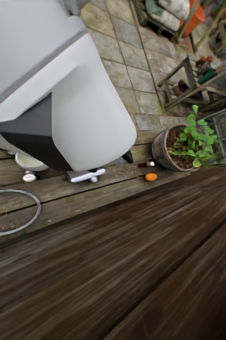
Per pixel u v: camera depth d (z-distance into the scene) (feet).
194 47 7.985
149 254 0.719
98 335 0.419
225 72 3.879
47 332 0.447
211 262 0.582
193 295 0.465
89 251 0.857
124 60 5.126
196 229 0.870
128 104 4.988
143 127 5.262
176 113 6.528
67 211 1.216
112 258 0.731
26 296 0.587
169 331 0.382
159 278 0.575
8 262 0.914
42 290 0.604
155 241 0.815
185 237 0.810
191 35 7.917
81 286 0.594
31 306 0.540
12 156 1.051
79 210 1.265
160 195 1.803
